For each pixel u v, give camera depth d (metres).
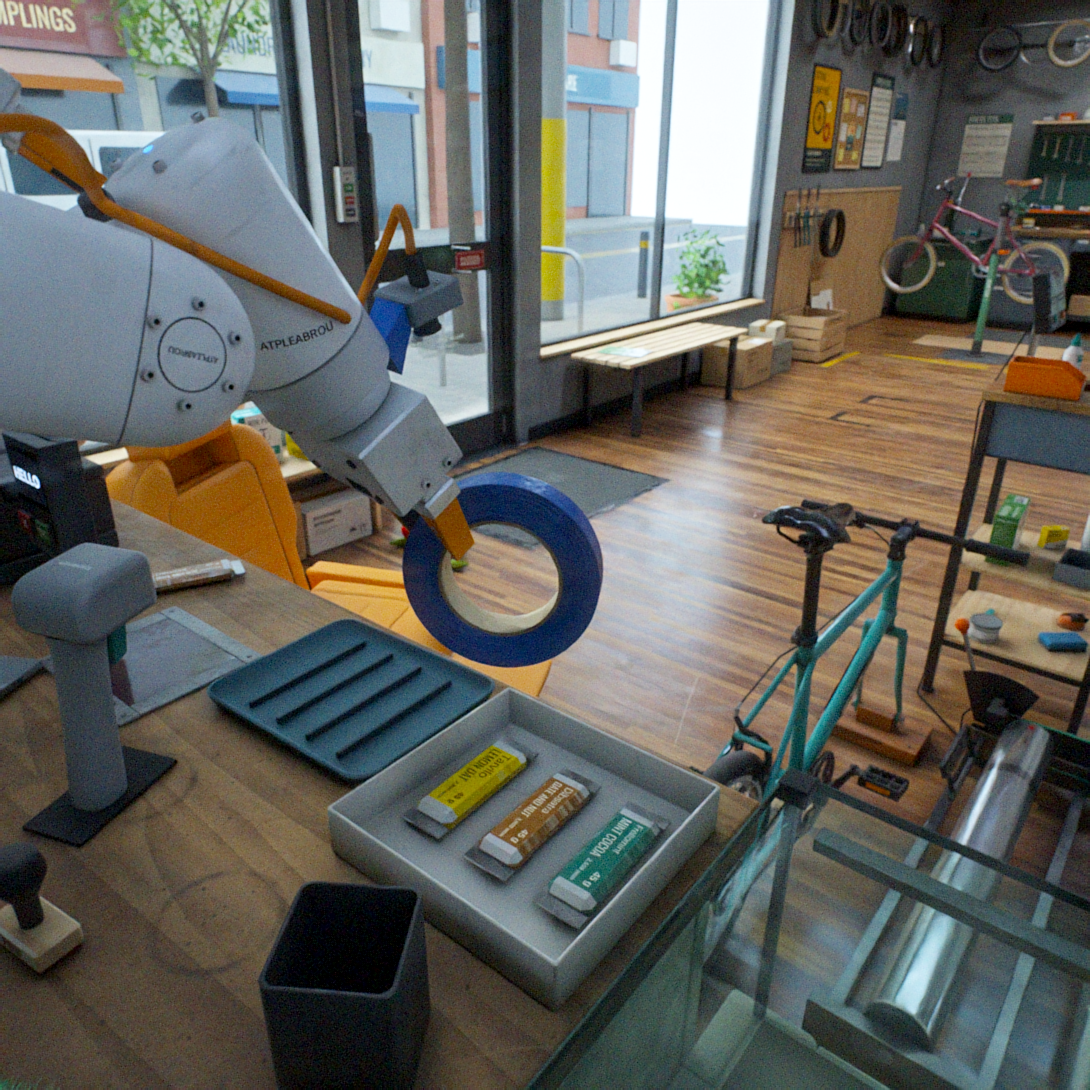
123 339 0.286
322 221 3.363
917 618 2.910
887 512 3.804
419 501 0.475
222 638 0.893
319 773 0.702
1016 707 2.122
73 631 0.594
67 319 0.272
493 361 4.447
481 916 0.522
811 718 2.377
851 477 4.231
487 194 4.119
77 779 0.646
